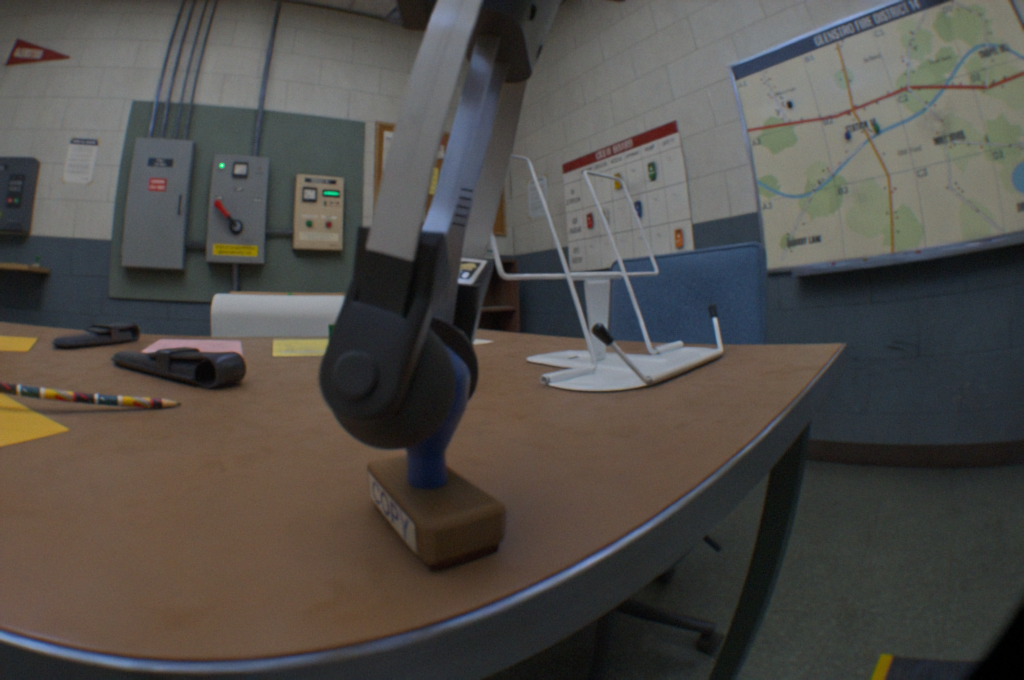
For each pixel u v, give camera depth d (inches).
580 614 3.46
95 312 69.24
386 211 3.97
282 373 15.80
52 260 64.80
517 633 3.04
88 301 68.67
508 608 3.06
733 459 5.54
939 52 26.32
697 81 70.89
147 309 75.97
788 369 10.40
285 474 6.23
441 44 4.04
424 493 4.50
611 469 6.23
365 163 106.78
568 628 3.36
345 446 7.96
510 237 125.84
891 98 35.88
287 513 4.85
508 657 2.94
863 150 41.49
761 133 58.61
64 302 65.34
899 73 33.80
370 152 107.95
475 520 3.97
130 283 74.09
